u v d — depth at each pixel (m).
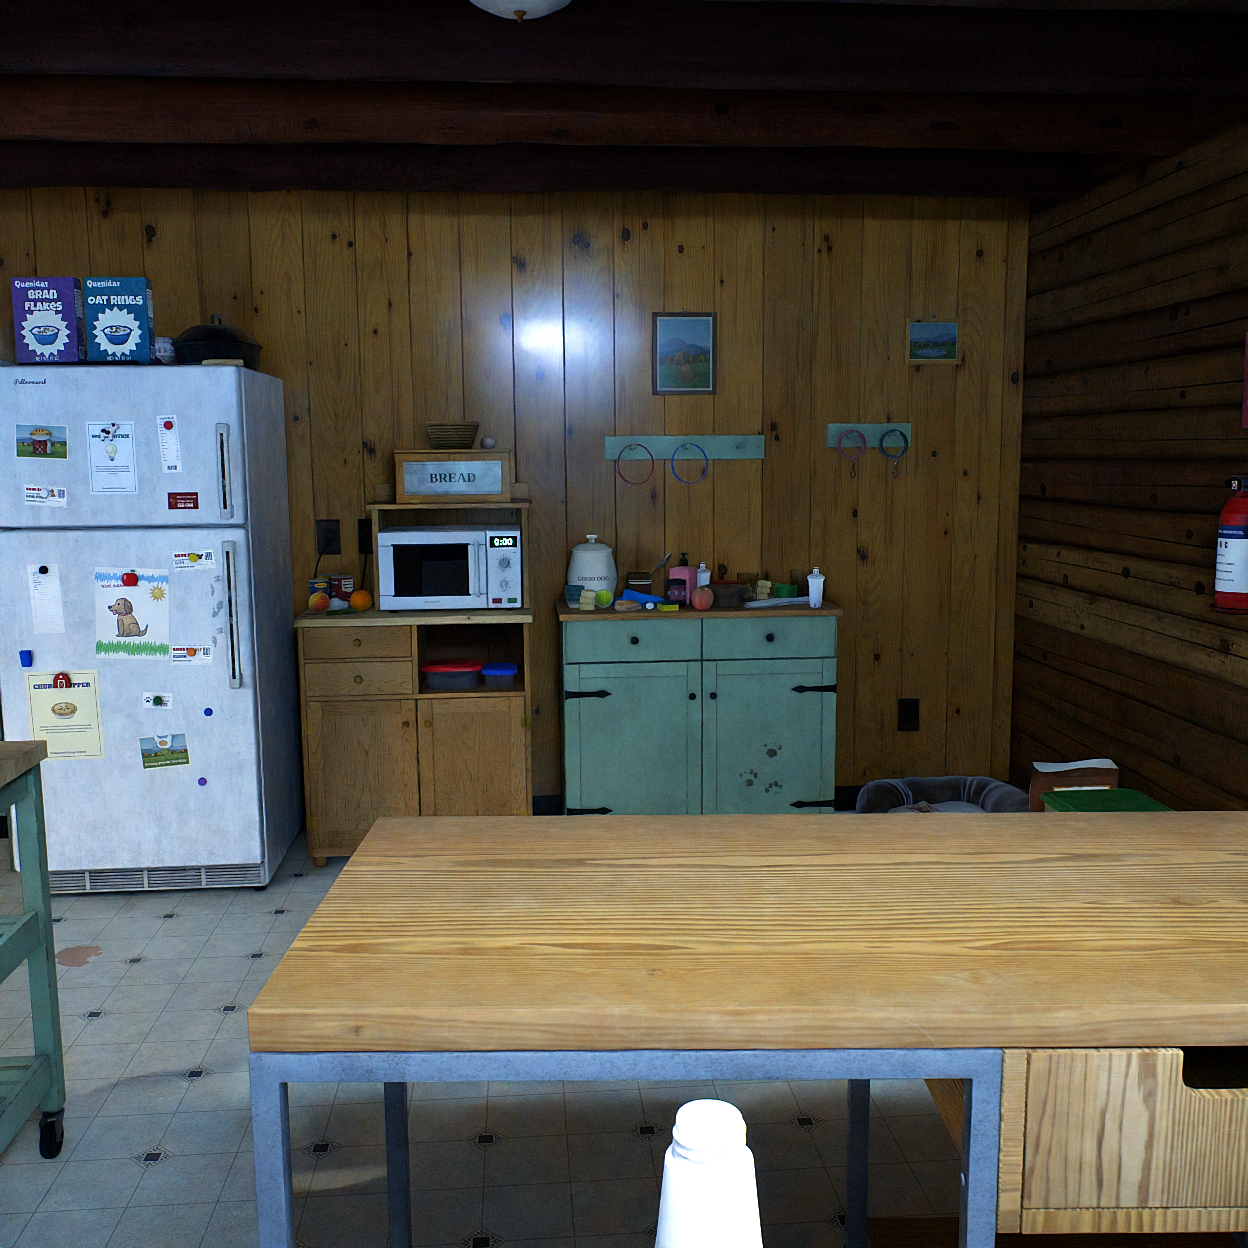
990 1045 0.924
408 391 4.444
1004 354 4.614
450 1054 0.926
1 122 3.212
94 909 3.815
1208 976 0.967
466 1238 2.197
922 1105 2.631
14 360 4.314
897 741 4.785
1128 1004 0.921
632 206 4.423
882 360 4.576
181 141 3.306
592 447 4.528
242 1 2.649
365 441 4.455
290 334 4.382
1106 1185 0.936
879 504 4.650
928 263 4.541
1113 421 3.948
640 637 4.195
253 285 4.348
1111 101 3.433
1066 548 4.325
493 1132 2.541
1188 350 3.515
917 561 4.693
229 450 3.667
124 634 3.714
